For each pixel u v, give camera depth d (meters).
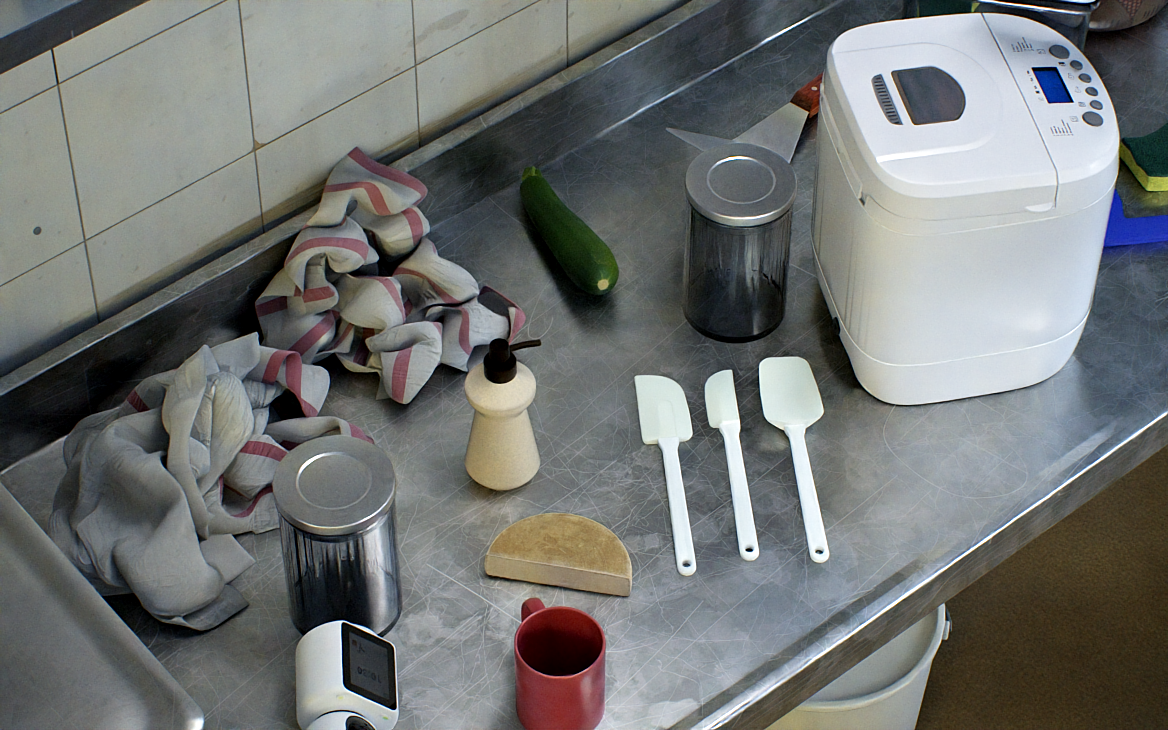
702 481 2.796
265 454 2.744
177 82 2.706
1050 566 3.883
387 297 2.874
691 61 3.170
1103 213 2.740
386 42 2.873
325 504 2.539
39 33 2.072
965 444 2.830
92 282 2.792
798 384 2.866
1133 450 2.850
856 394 2.876
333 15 2.797
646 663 2.645
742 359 2.908
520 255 3.008
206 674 2.634
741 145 2.860
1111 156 2.698
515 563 2.694
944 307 2.756
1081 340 2.928
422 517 2.764
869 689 3.418
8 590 2.438
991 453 2.823
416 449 2.823
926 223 2.668
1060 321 2.817
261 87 2.789
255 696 2.617
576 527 2.720
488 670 2.639
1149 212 3.057
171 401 2.714
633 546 2.740
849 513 2.769
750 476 2.801
